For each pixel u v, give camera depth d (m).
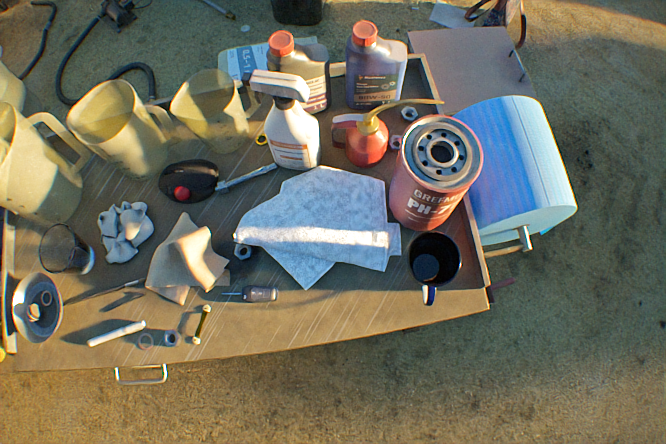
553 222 0.887
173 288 0.767
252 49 1.776
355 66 0.733
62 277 0.778
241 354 0.737
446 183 0.590
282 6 1.799
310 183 0.779
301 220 0.756
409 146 0.607
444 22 1.929
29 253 0.793
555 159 0.787
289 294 0.769
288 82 0.594
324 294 0.768
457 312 0.755
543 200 0.742
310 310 0.760
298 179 0.816
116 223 0.773
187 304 0.764
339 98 0.886
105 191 0.833
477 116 0.818
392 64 0.728
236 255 0.772
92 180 0.841
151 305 0.763
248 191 0.827
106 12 1.926
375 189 0.811
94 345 0.730
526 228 0.886
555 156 0.792
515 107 0.800
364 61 0.721
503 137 0.787
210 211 0.816
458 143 0.616
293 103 0.643
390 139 0.838
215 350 0.739
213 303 0.764
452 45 1.315
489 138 0.798
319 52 0.729
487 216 0.787
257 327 0.752
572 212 0.829
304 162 0.793
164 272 0.752
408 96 0.886
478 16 1.790
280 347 0.741
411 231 0.800
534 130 0.789
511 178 0.765
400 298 0.765
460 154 0.605
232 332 0.749
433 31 1.333
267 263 0.786
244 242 0.759
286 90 0.600
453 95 1.256
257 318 0.756
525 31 1.878
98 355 0.732
